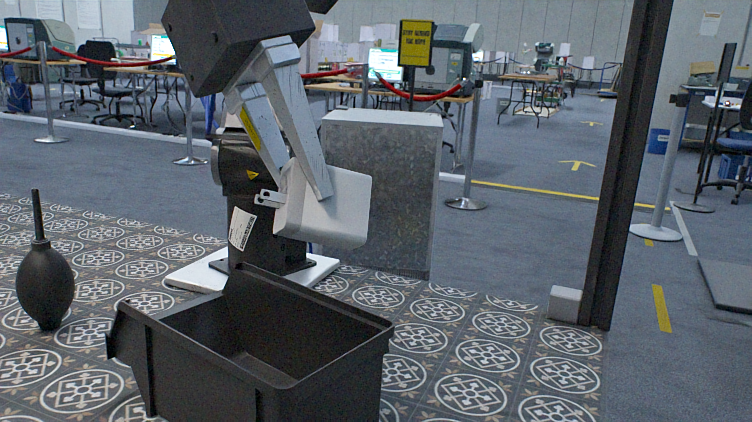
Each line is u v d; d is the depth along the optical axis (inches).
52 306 19.10
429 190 90.29
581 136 335.04
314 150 13.85
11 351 18.38
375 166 90.01
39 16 464.95
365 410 14.80
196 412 14.27
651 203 188.12
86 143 233.04
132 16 553.41
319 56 469.20
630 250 140.86
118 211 148.38
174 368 14.51
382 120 90.41
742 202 196.61
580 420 16.54
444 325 21.74
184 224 141.23
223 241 29.27
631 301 111.31
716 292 114.96
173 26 14.76
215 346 18.04
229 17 12.85
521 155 262.14
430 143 88.21
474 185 198.07
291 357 17.35
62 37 277.36
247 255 23.73
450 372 18.61
